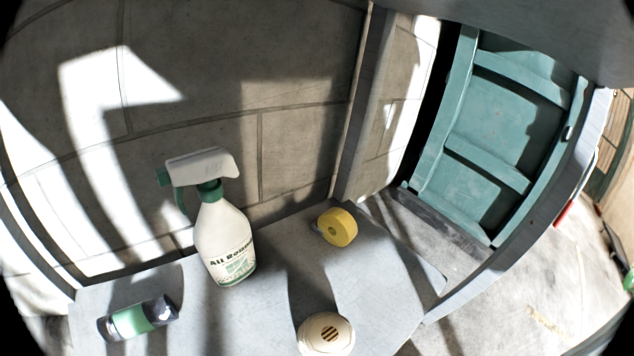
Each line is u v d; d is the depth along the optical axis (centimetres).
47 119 8.9
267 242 41.2
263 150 40.0
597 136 9.2
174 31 19.1
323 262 39.2
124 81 17.4
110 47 13.6
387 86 56.8
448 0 16.9
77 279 16.1
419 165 80.2
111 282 20.4
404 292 34.2
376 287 35.1
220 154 20.7
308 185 55.6
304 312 29.2
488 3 12.3
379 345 24.4
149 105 21.6
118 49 14.6
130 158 22.4
